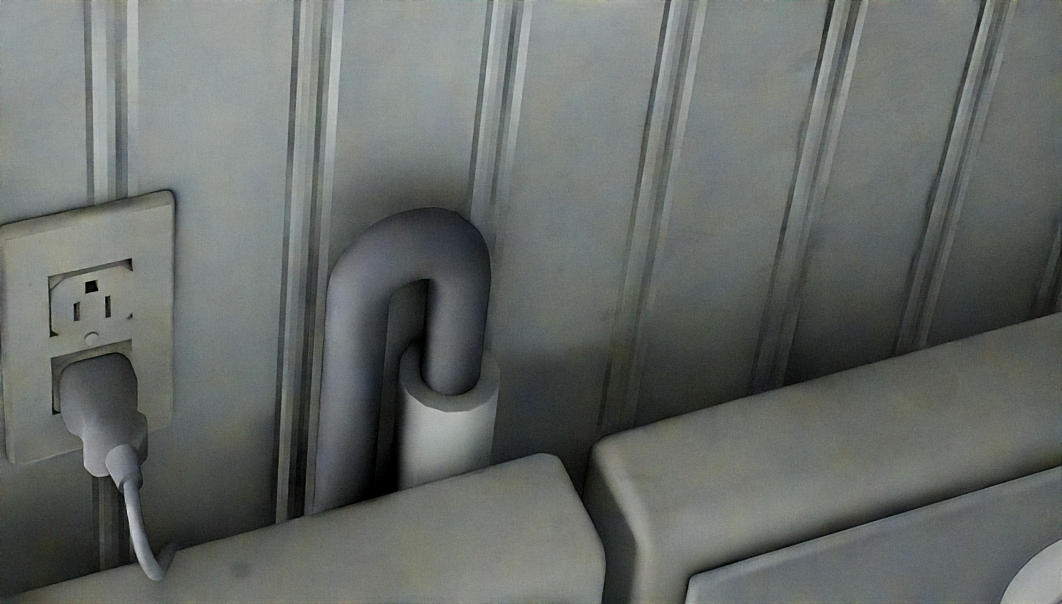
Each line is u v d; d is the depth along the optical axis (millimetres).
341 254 972
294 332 1019
